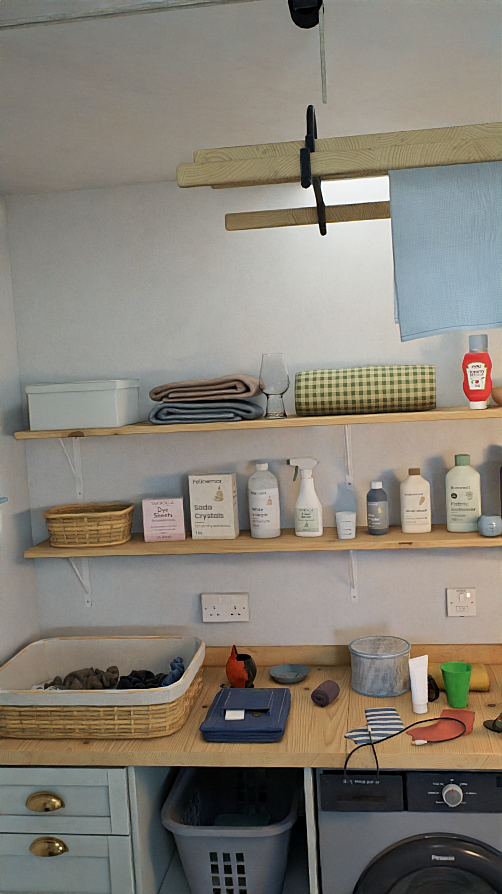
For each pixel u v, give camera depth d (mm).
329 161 1036
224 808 2651
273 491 2516
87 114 1895
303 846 2522
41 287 2692
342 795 2132
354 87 1811
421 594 2628
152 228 2628
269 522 2515
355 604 2658
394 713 2271
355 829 2140
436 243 1253
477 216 1247
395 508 2613
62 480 2745
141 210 2627
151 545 2512
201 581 2717
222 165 1054
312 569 2665
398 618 2645
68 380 2710
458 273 1259
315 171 1040
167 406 2454
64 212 2659
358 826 2138
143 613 2753
